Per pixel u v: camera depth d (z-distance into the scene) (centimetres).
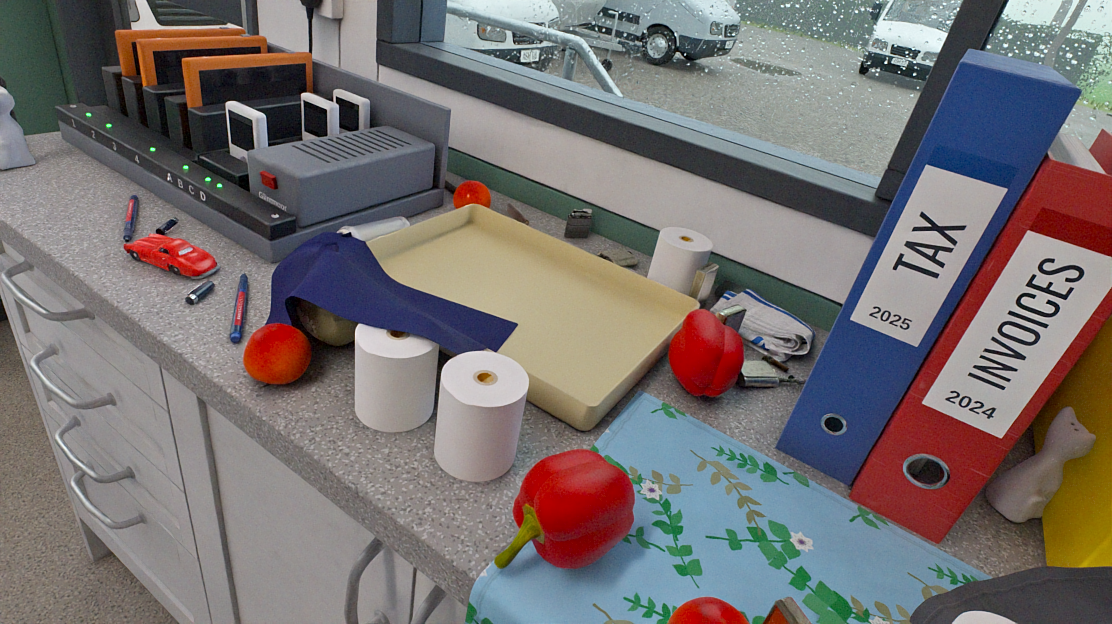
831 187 75.1
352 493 47.9
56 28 169.4
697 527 49.6
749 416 63.2
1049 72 48.6
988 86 40.9
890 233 47.3
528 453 53.5
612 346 69.4
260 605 83.6
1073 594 47.6
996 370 45.2
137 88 89.3
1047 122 39.9
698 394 62.3
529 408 58.5
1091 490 50.5
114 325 63.3
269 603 81.4
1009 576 49.3
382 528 47.2
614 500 42.3
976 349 45.5
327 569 67.2
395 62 105.5
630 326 73.7
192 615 104.4
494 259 82.4
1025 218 41.1
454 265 79.2
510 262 82.4
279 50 101.7
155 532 96.4
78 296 66.2
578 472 42.6
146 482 92.3
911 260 47.1
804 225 78.7
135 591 126.9
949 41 64.9
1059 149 50.7
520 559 44.2
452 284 75.0
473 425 46.7
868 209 73.3
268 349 52.8
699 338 61.9
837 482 56.9
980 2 62.4
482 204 91.4
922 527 52.6
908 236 46.7
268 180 73.5
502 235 88.4
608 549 42.8
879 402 52.3
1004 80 40.3
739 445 58.9
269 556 75.3
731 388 66.8
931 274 46.7
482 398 46.5
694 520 50.1
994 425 46.6
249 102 89.2
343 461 49.3
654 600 43.3
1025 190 42.5
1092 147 58.8
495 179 103.6
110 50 172.3
